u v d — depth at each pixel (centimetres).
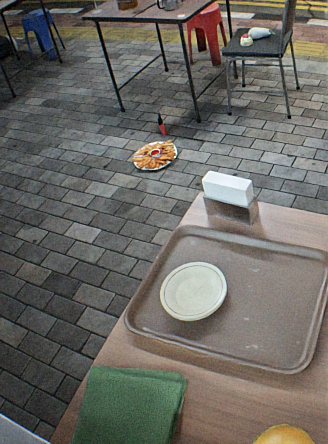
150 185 231.2
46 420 133.8
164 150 249.5
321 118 281.6
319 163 247.2
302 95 303.2
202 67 336.7
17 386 141.9
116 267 189.0
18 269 184.7
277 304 90.6
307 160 249.0
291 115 283.9
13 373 145.9
